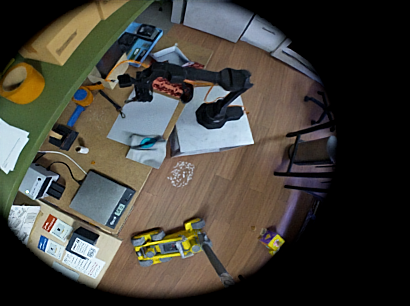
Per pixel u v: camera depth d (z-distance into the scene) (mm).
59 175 734
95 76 752
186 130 964
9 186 295
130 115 810
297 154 1430
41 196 654
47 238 679
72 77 345
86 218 711
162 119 807
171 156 1492
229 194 1478
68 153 767
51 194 678
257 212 1448
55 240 683
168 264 1342
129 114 809
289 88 1721
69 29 306
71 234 693
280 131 1611
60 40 302
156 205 1447
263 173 1522
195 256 1361
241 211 1449
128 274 1312
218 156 1545
